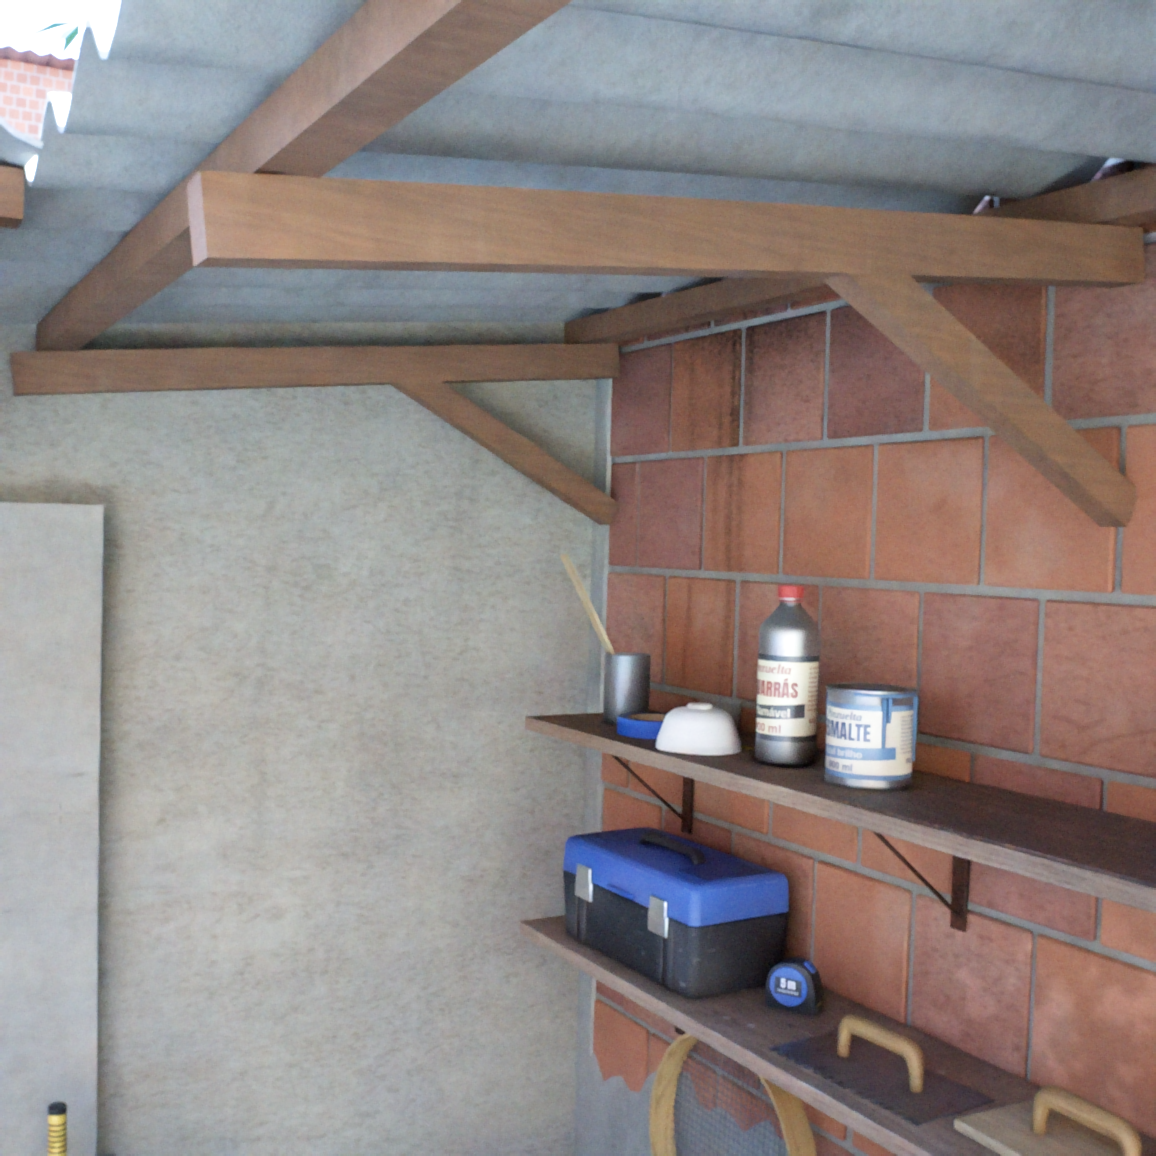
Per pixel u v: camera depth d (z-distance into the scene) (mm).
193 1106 2090
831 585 1866
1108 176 1455
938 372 1290
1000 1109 1415
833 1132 1834
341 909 2207
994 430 1348
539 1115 2420
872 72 1043
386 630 2230
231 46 814
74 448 1965
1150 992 1396
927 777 1639
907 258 1232
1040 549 1532
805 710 1693
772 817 1969
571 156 1152
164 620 2043
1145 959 1403
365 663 2213
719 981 1795
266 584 2123
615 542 2369
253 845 2127
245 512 2100
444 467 2273
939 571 1676
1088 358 1477
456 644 2297
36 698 1888
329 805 2190
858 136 1264
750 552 2019
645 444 2282
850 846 1818
